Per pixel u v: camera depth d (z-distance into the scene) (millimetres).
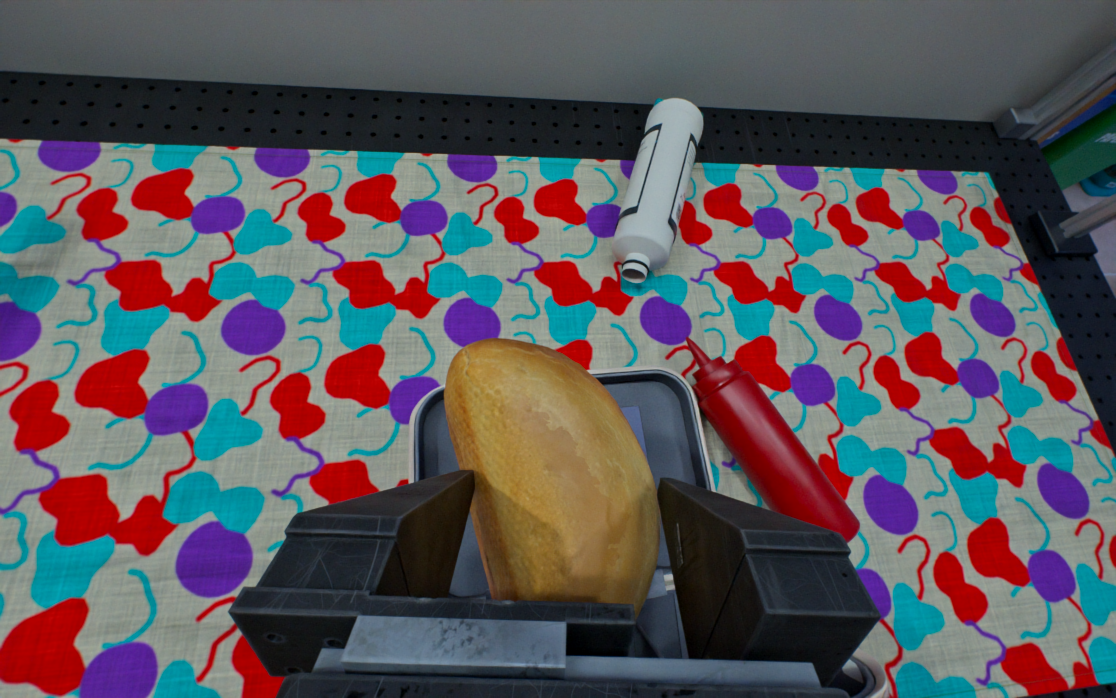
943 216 557
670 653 341
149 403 379
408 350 420
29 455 356
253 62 475
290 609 87
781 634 100
